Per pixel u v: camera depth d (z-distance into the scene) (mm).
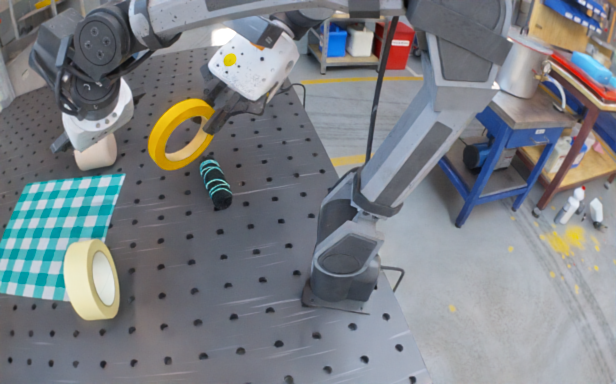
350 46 2892
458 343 1236
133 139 705
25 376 304
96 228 520
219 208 565
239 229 545
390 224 1697
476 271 1499
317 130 2236
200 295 456
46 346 352
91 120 307
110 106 294
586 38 1551
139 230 528
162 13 204
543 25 1437
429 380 376
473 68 188
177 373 369
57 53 229
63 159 651
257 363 392
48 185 587
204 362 385
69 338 372
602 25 1447
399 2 183
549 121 1183
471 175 1658
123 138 708
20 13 1695
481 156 1570
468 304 1371
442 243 1620
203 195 593
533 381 1057
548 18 1402
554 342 1180
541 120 1171
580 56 1205
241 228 546
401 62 2996
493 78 191
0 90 831
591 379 984
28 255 458
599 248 1586
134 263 482
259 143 705
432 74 209
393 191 302
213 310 441
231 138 714
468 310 1349
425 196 1851
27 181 593
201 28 3803
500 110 1199
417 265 1525
